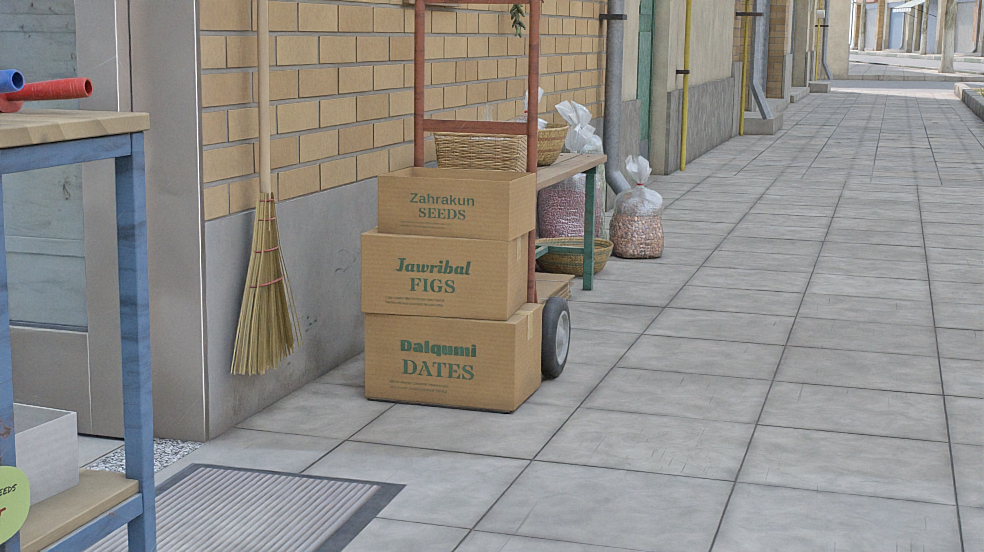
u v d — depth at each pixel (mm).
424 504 2398
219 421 2786
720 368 3413
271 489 2445
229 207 2773
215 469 2551
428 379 3018
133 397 1542
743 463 2660
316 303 3226
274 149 2955
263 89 2778
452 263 2959
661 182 7710
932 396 3179
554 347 3208
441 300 2980
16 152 1294
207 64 2640
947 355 3592
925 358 3550
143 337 1535
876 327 3924
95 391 2732
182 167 2643
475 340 2970
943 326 3953
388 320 3023
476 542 2225
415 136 3190
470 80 4284
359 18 3369
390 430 2841
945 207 6750
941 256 5224
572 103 5661
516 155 3575
